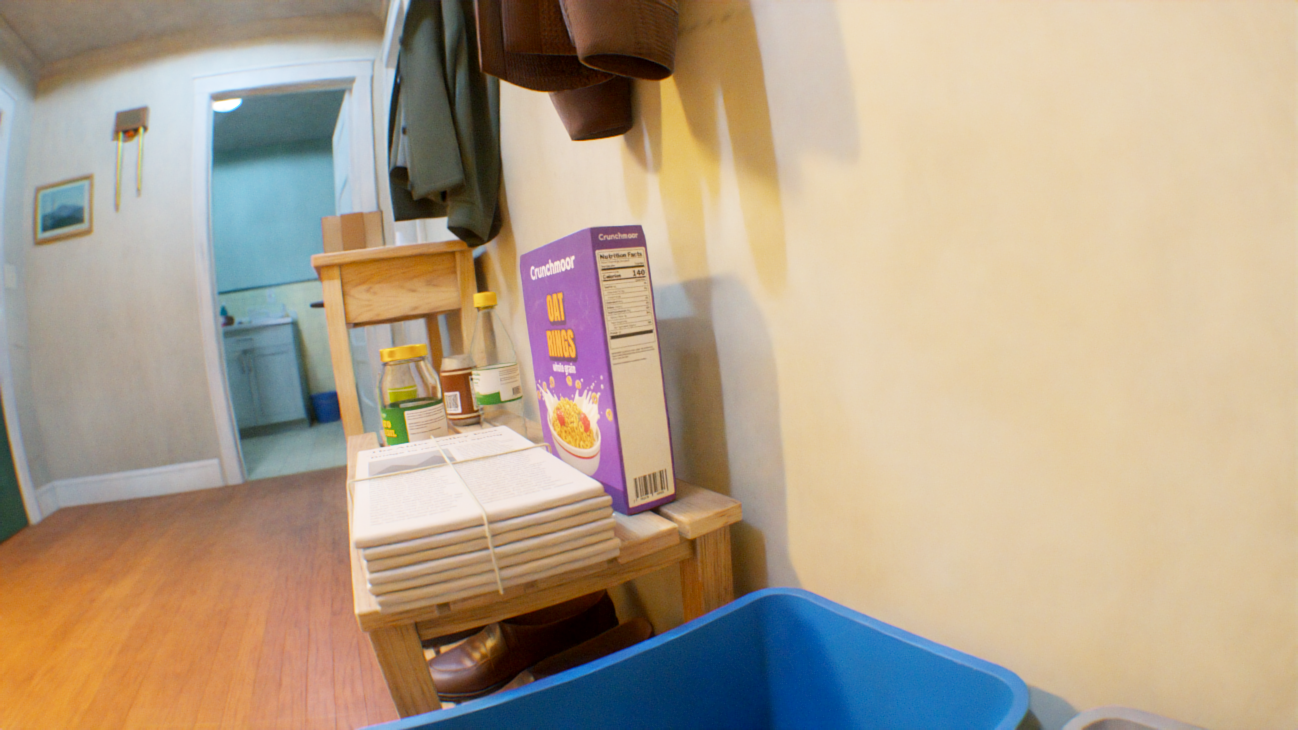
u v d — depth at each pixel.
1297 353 0.093
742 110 0.405
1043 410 0.226
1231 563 0.117
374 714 0.737
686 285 0.514
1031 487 0.233
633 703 0.320
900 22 0.261
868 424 0.342
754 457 0.457
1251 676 0.086
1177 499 0.152
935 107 0.258
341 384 1.008
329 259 0.983
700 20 0.425
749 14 0.372
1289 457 0.095
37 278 1.828
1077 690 0.188
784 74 0.357
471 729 0.272
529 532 0.346
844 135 0.323
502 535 0.339
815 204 0.358
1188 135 0.131
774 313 0.414
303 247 4.244
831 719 0.325
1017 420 0.241
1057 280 0.212
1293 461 0.092
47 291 1.862
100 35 1.753
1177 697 0.126
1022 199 0.222
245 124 3.528
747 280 0.436
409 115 0.866
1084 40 0.166
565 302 0.488
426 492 0.391
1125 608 0.171
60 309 1.904
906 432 0.313
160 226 2.167
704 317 0.496
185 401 2.234
